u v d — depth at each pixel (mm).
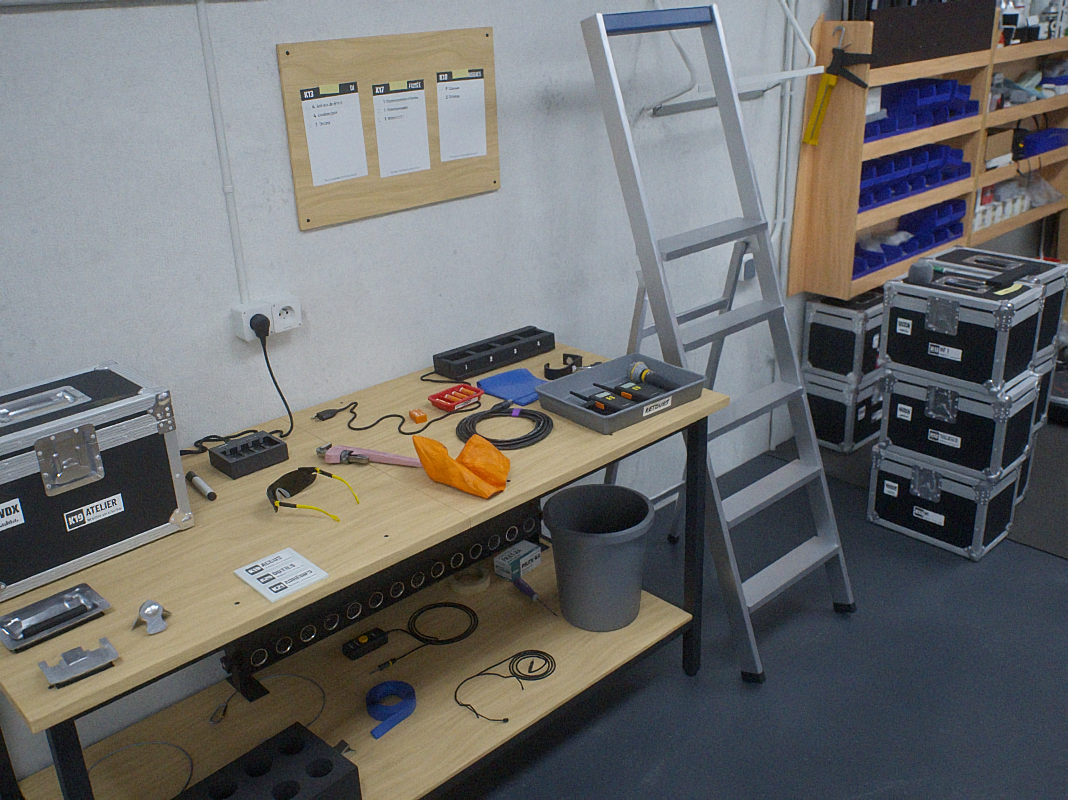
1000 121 4179
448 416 2375
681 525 3329
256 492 2056
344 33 2279
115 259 2062
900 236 3999
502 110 2642
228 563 1808
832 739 2485
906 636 2851
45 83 1890
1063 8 4371
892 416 3244
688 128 3161
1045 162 4593
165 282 2146
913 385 3156
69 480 1743
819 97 3482
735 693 2656
